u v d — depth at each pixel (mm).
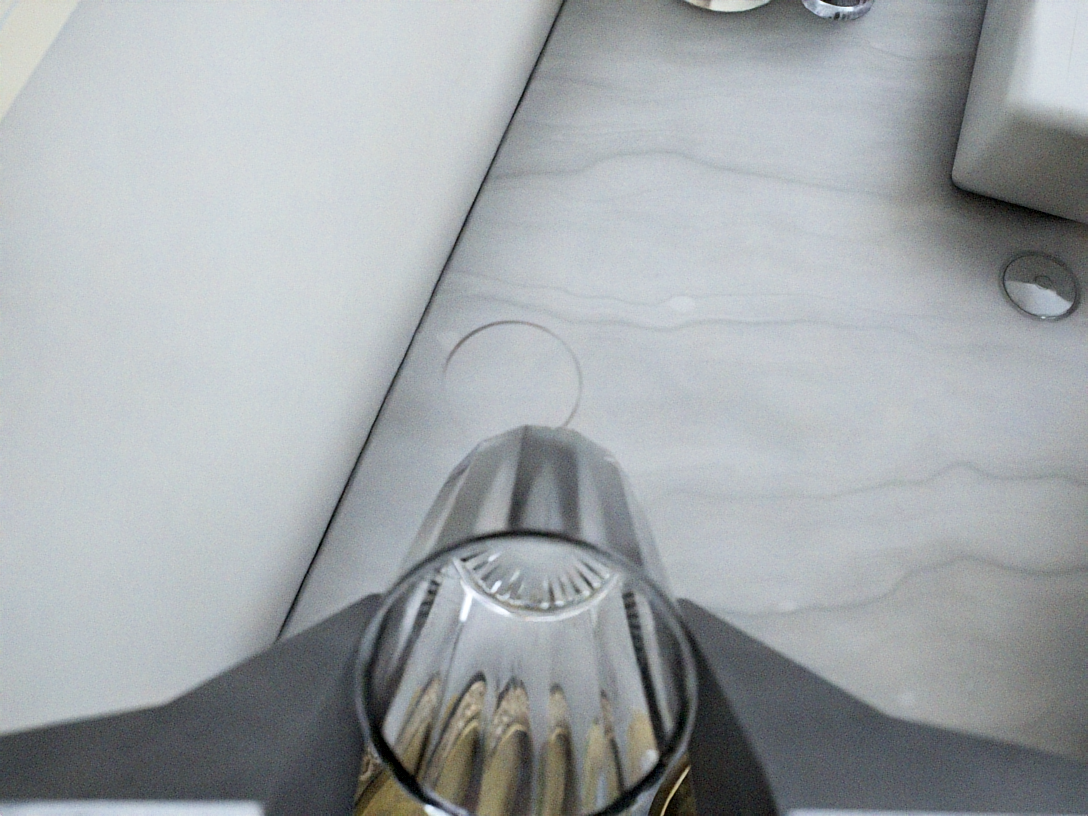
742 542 336
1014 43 360
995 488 346
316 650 110
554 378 361
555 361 364
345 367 301
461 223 389
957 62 429
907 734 90
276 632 320
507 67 382
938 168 405
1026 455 352
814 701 97
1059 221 395
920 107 418
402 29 258
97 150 149
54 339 154
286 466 278
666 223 391
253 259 214
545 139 407
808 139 410
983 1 445
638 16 437
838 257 386
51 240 145
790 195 398
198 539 233
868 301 378
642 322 372
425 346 365
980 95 383
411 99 283
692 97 418
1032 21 359
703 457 349
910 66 428
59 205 145
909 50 432
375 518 337
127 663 217
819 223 392
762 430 354
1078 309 378
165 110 163
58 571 177
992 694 317
